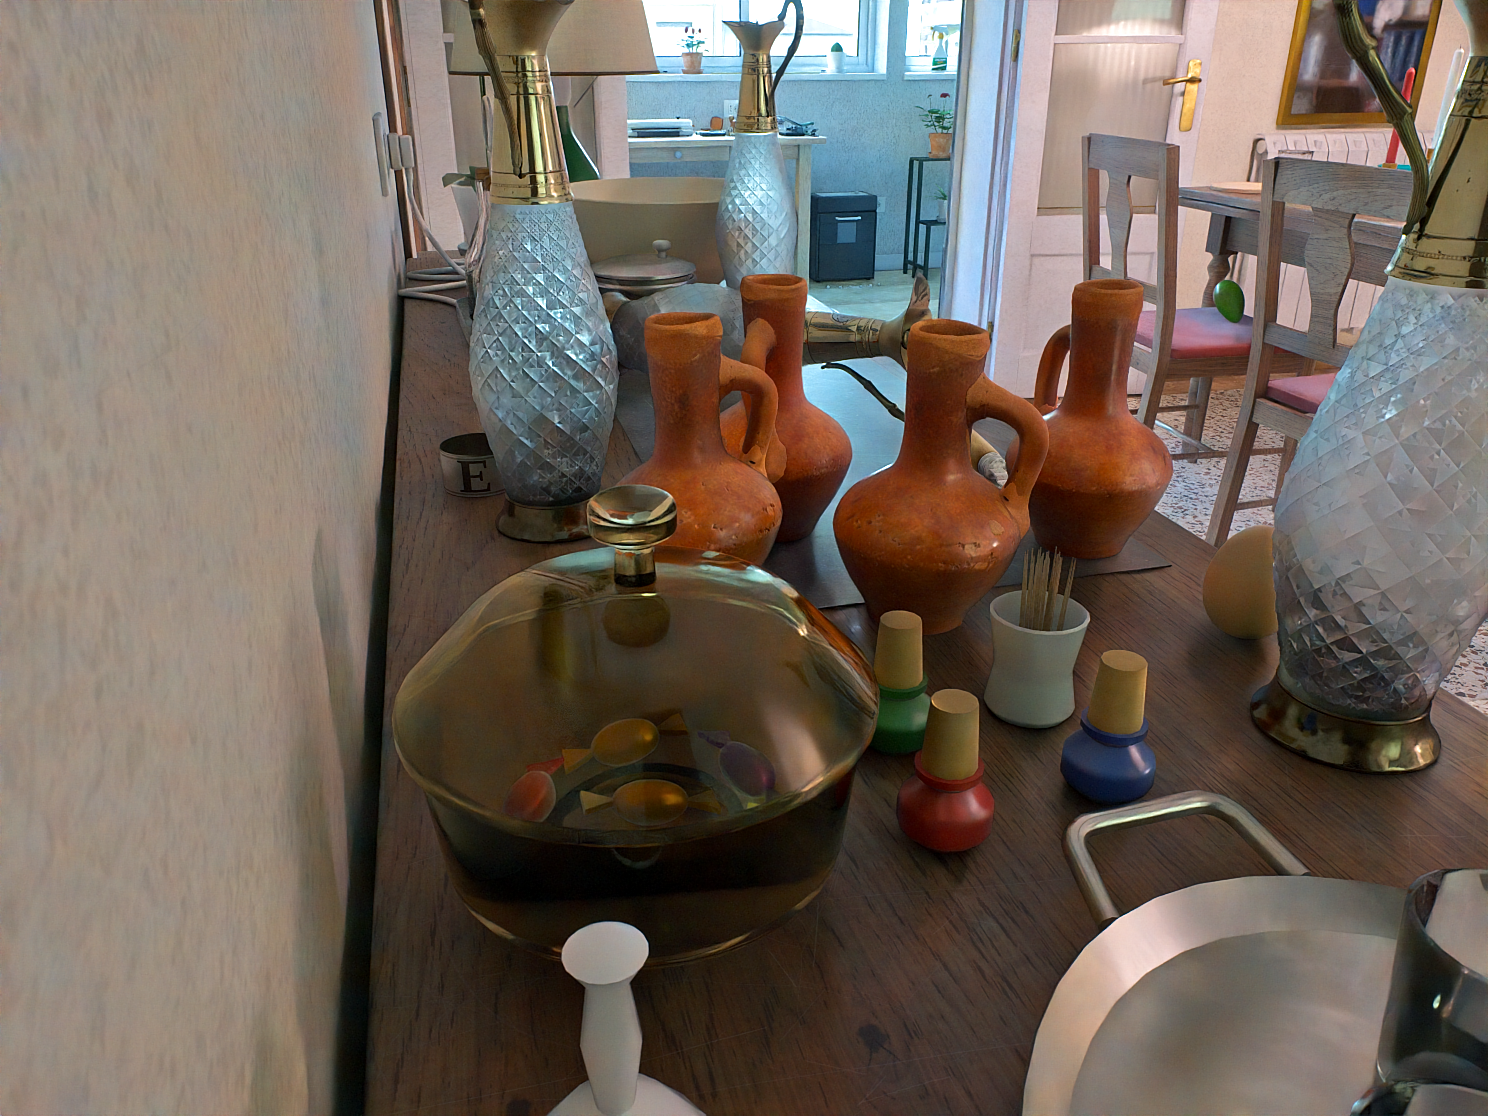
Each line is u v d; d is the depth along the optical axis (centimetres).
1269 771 43.4
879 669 43.5
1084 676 50.1
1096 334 57.2
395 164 127.3
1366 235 252.7
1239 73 373.1
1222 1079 30.0
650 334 50.0
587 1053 21.2
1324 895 35.4
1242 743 45.2
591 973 20.1
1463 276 36.9
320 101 60.7
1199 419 325.3
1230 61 370.6
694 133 549.3
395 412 100.6
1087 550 60.7
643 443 79.4
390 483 83.2
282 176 41.8
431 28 291.6
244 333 30.4
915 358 48.8
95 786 15.4
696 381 50.5
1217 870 38.2
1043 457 50.2
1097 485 57.4
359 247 78.2
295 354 40.0
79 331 16.8
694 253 120.3
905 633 42.4
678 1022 32.2
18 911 12.6
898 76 585.5
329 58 70.2
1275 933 34.8
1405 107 36.0
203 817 20.8
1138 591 57.9
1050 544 61.6
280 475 33.8
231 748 23.6
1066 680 45.9
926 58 603.4
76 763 14.8
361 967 39.5
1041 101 351.0
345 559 48.5
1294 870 35.9
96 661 16.0
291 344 39.2
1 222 14.3
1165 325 267.8
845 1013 32.5
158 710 18.7
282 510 33.4
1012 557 51.7
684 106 564.5
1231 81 373.5
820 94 579.1
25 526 14.0
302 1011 28.1
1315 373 423.8
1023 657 45.0
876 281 594.0
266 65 40.8
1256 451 287.3
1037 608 45.6
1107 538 59.9
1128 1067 30.3
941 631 53.6
